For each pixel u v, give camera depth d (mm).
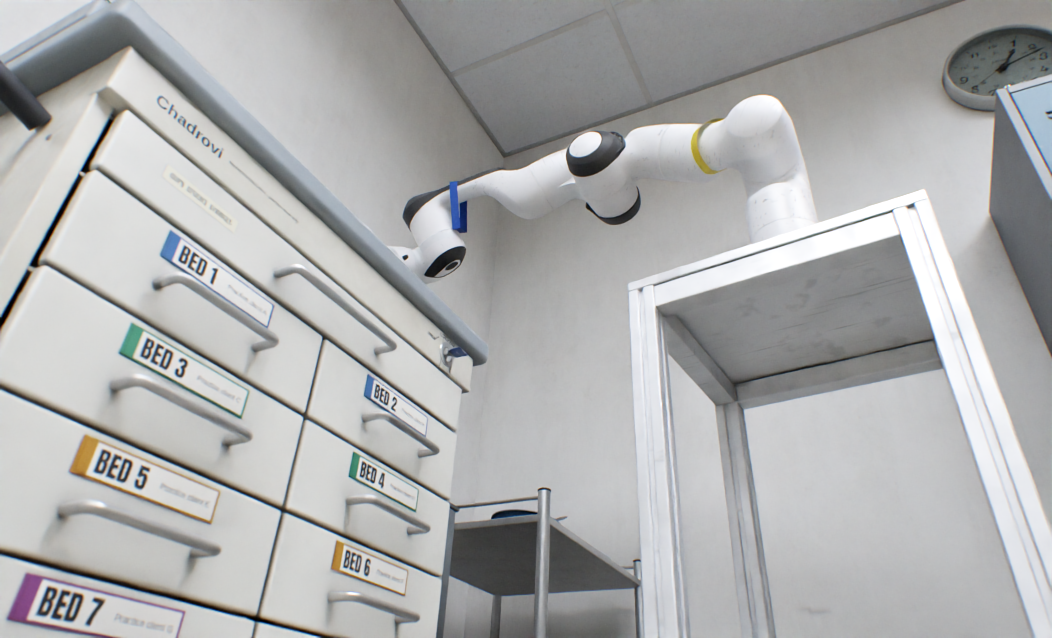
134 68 655
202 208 691
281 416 724
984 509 1577
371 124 2142
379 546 818
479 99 2795
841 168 2226
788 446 1850
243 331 704
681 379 2097
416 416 942
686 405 2045
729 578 1747
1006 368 1707
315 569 720
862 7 2391
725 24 2469
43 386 518
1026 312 1753
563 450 2155
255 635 640
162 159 661
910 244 834
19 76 697
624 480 2011
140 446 581
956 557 1555
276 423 716
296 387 753
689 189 2471
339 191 1920
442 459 979
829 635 1588
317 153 1869
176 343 630
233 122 739
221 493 638
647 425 920
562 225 2667
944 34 2315
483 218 2723
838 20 2435
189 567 593
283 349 748
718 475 1895
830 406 1854
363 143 2079
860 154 2221
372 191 2066
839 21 2438
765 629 1035
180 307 642
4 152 664
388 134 2220
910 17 2409
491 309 2608
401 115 2321
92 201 587
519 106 2814
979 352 733
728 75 2645
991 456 681
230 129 742
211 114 725
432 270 1555
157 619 556
